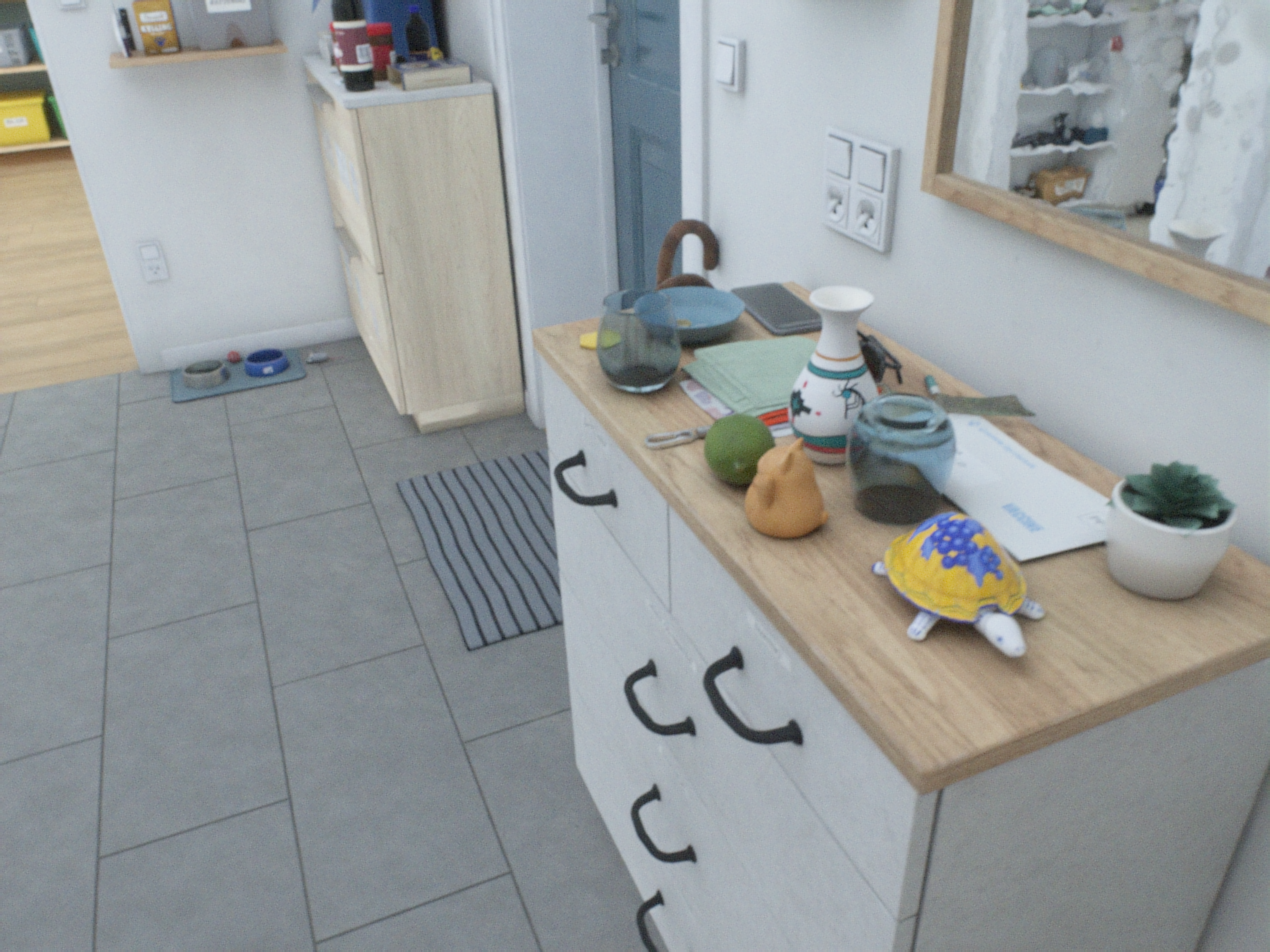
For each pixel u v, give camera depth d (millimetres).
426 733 1841
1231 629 714
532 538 2367
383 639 2073
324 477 2646
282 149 3106
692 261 1635
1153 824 786
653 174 2348
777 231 1390
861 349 1076
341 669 1998
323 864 1601
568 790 1716
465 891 1551
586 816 1667
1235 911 908
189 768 1784
